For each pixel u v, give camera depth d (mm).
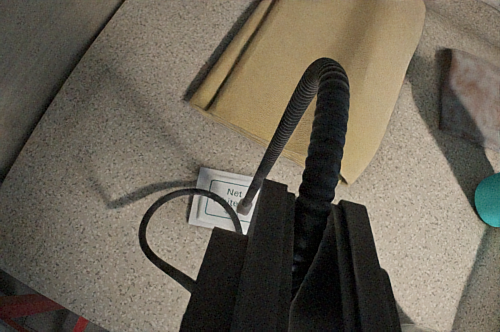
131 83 434
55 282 354
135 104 426
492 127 472
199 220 387
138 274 369
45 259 360
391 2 466
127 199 392
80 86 425
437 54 511
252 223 70
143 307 359
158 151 413
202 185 400
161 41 457
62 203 381
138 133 416
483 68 479
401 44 459
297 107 135
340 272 57
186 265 379
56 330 1110
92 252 369
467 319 394
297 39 457
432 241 420
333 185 71
